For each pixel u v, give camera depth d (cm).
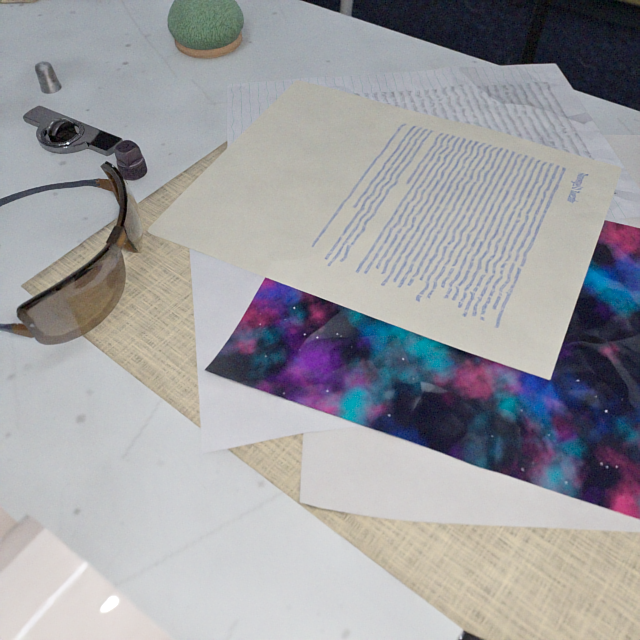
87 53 58.7
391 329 37.1
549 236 41.6
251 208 44.1
